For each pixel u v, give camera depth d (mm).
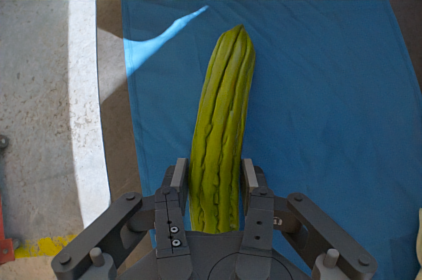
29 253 1076
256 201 127
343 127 193
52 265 83
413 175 185
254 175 152
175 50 207
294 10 206
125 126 204
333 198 188
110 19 216
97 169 1102
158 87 205
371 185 187
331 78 198
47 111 1150
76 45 1181
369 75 196
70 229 1079
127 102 206
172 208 115
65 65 1172
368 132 191
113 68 210
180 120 201
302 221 118
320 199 188
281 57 202
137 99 205
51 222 1088
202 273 88
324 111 195
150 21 212
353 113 194
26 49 1203
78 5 1211
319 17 204
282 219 130
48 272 1061
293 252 185
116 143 203
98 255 92
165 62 207
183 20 210
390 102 193
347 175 189
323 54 200
